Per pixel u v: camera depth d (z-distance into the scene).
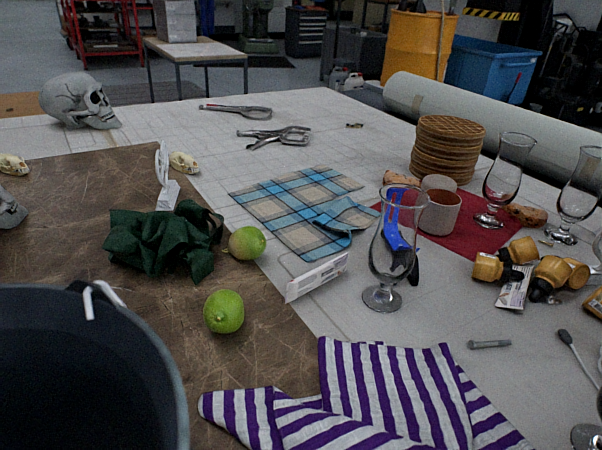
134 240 0.671
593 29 4.265
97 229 0.819
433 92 1.525
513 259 0.779
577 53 4.327
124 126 1.327
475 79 3.660
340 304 0.683
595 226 0.963
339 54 4.998
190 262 0.673
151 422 0.306
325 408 0.500
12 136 1.201
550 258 0.716
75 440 0.393
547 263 0.714
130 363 0.317
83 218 0.850
